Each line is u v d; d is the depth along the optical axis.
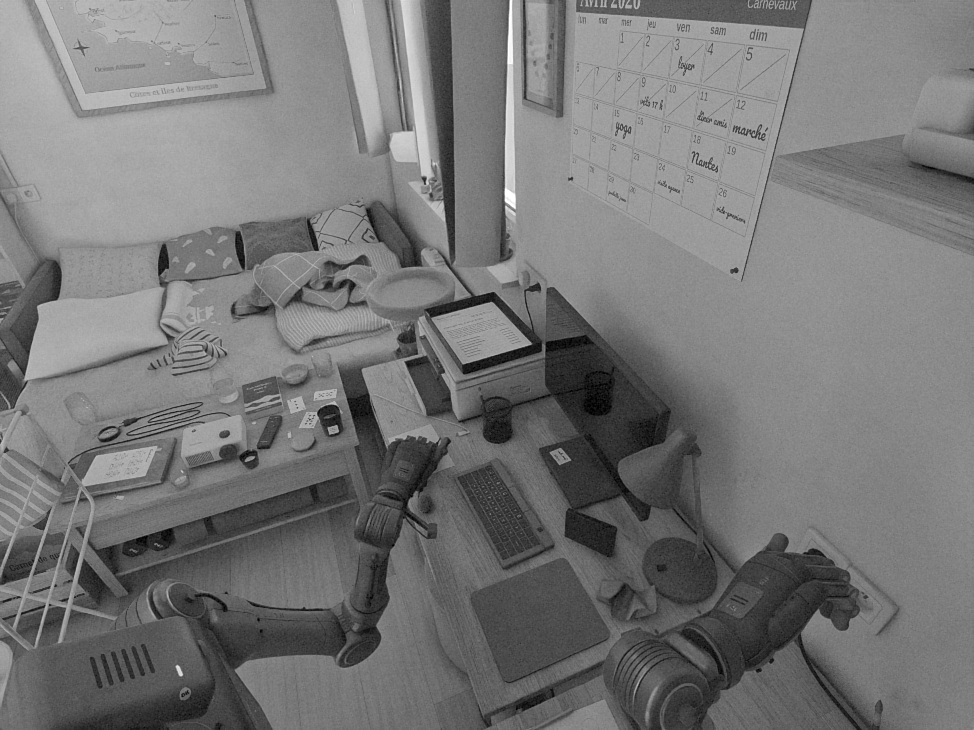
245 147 3.081
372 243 3.187
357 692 1.634
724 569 1.106
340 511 2.203
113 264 2.873
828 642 0.918
